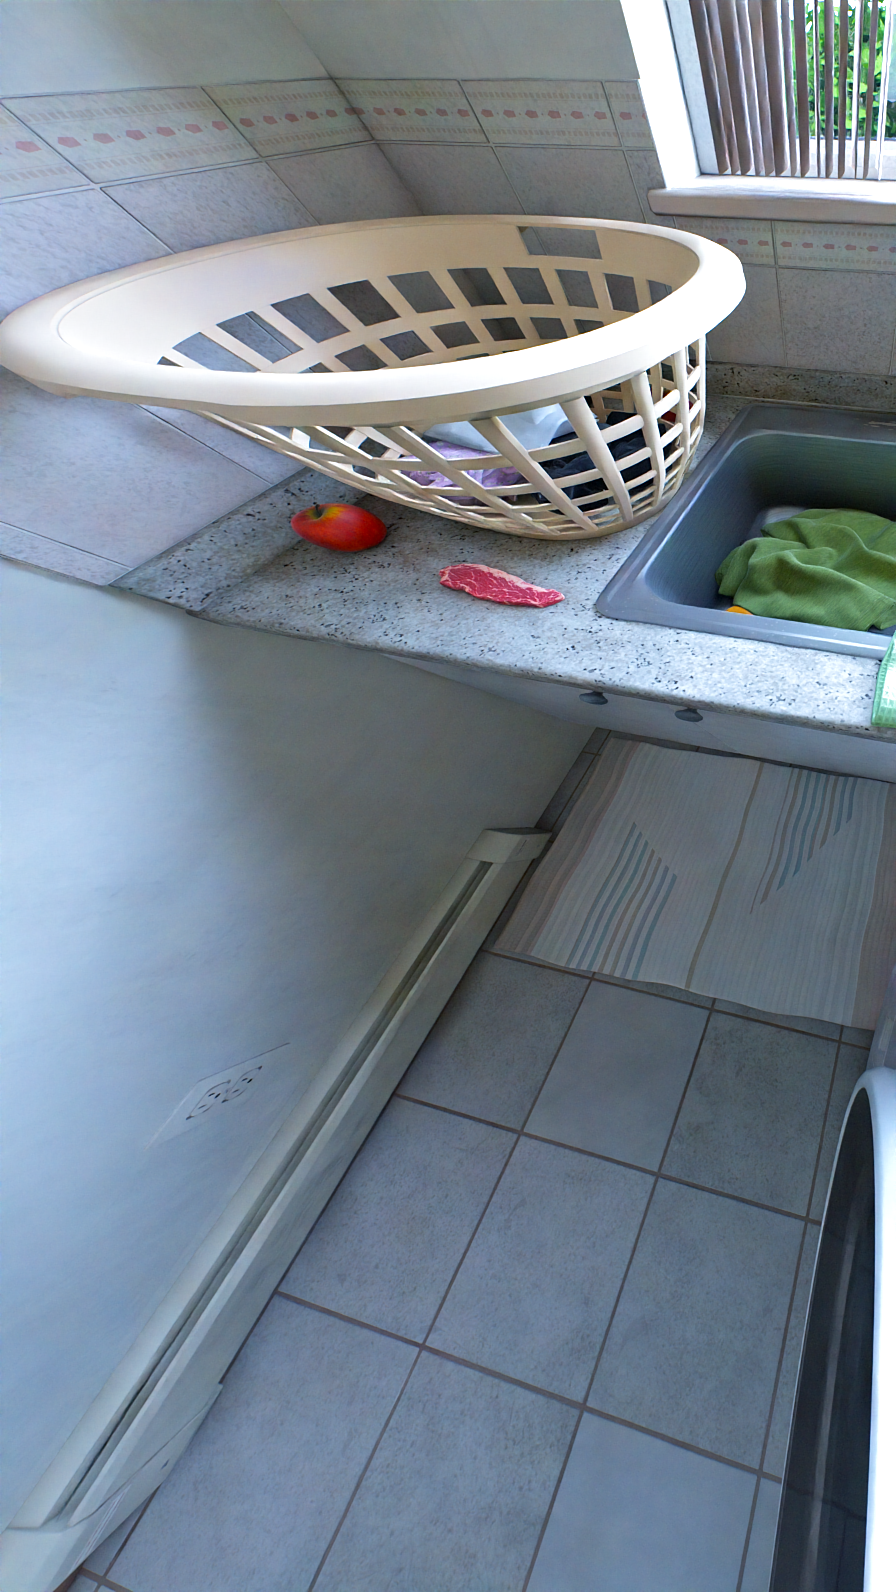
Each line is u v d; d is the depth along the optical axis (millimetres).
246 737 537
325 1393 642
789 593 627
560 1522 586
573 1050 859
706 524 608
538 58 432
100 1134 498
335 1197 751
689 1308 685
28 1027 433
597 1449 616
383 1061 759
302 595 474
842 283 559
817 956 942
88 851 442
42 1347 495
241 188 429
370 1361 658
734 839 1080
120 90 360
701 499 581
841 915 986
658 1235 726
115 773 446
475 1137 791
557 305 526
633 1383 646
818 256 536
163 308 372
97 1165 502
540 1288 696
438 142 503
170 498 433
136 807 465
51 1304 494
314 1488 600
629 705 670
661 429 537
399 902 792
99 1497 524
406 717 722
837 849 1067
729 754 1214
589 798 1135
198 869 524
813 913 989
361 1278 702
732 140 461
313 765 612
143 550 425
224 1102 602
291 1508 592
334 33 441
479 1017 888
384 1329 674
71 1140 478
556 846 1068
